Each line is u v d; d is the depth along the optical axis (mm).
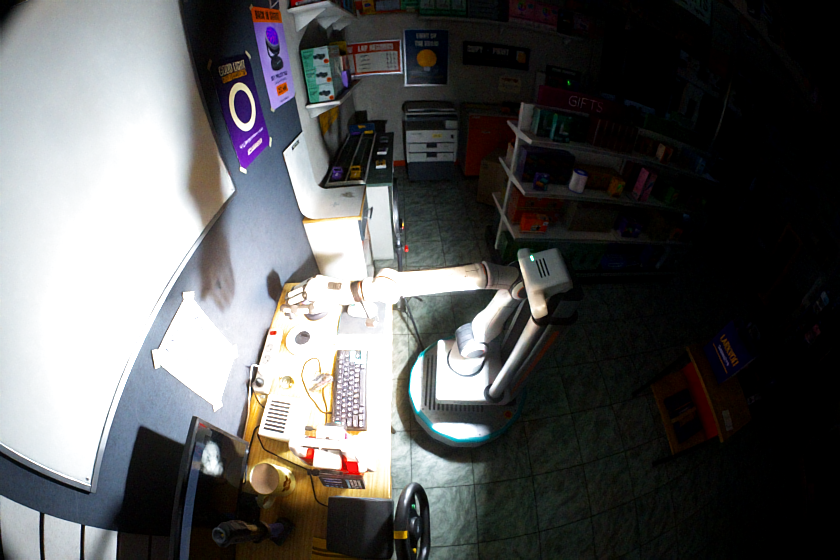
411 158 3089
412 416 1544
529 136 1422
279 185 1214
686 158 1305
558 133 1340
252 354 957
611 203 1643
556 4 1877
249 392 884
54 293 234
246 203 935
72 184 252
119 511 257
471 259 2400
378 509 579
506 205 1940
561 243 1998
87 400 277
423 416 1299
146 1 235
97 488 232
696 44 1489
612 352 1696
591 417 1415
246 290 945
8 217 124
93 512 194
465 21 2242
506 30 2273
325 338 1069
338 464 516
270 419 802
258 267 1039
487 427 1235
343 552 515
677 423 1055
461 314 2018
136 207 429
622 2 1536
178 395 551
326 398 905
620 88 2546
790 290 1743
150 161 449
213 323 740
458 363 1120
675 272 2007
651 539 784
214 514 424
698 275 2136
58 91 150
